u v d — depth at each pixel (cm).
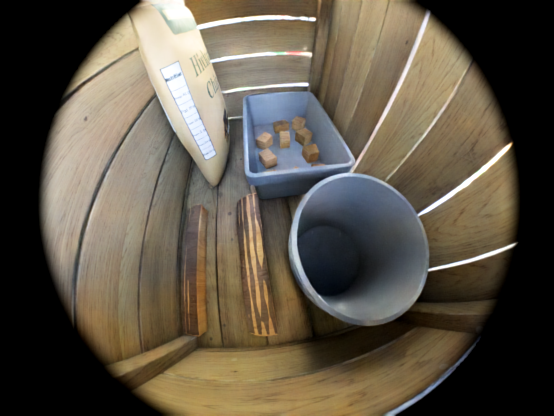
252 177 35.8
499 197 9.2
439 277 19.8
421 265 18.8
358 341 23.4
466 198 14.9
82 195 13.6
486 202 11.4
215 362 22.3
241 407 10.0
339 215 39.0
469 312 10.0
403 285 20.0
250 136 51.4
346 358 18.7
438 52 11.7
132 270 22.0
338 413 7.5
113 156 20.9
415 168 24.9
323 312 34.4
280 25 37.9
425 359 10.0
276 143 62.8
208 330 31.6
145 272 25.4
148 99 29.4
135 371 10.3
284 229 45.4
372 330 26.0
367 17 21.2
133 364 11.4
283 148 61.3
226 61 47.0
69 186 11.1
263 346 30.3
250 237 37.9
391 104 26.9
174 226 40.3
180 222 44.6
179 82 23.7
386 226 29.4
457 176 16.1
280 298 36.3
